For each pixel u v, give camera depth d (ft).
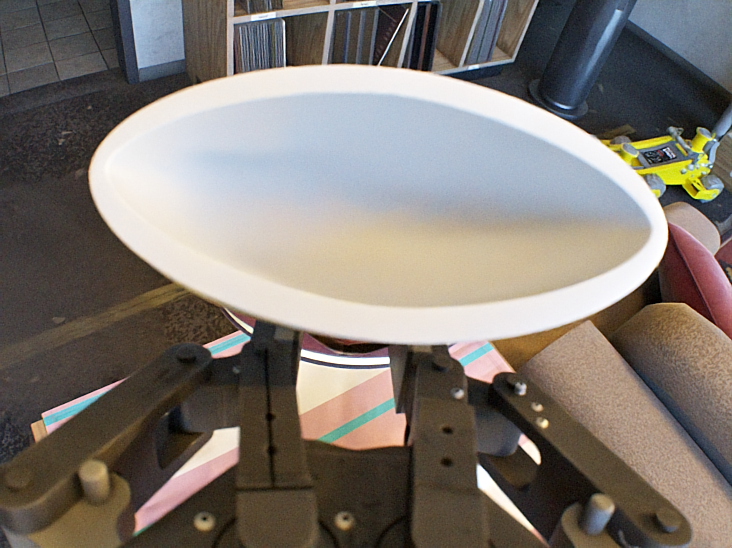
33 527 0.245
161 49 6.198
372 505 0.288
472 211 0.399
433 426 0.331
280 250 0.382
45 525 0.251
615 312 2.829
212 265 0.297
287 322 0.294
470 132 0.350
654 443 1.604
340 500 0.288
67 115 5.716
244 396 0.332
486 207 0.394
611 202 0.338
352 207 0.407
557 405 0.394
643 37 10.759
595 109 8.093
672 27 10.123
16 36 6.625
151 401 0.335
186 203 0.351
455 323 0.300
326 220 0.403
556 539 0.317
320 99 0.330
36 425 1.225
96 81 6.215
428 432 0.325
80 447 0.285
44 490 0.251
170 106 0.313
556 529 0.322
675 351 1.722
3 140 5.276
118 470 0.306
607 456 0.344
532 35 9.475
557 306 0.306
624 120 8.082
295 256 0.385
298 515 0.243
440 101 0.326
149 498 0.346
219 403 0.393
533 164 0.356
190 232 0.342
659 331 1.787
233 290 0.295
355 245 0.403
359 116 0.352
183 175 0.349
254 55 5.259
